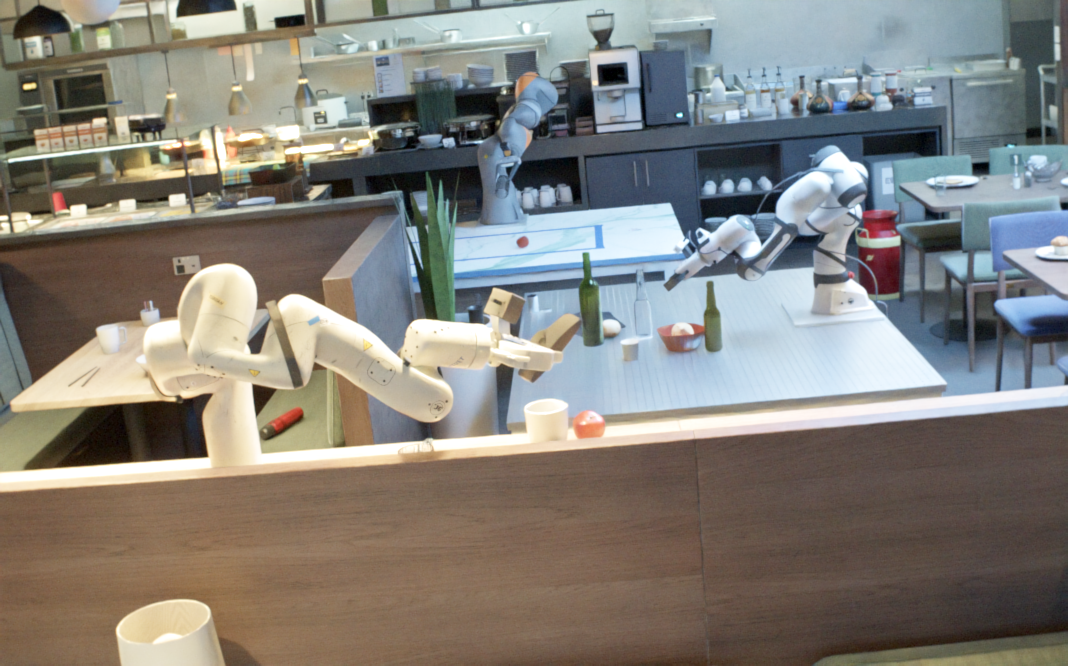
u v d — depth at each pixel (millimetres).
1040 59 12901
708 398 3831
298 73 11941
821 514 2129
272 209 5363
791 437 2096
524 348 2172
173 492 2164
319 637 2223
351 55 11585
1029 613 2162
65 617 2235
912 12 11574
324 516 2164
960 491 2109
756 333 4450
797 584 2163
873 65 11664
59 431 4996
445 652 2220
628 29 11725
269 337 2010
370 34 11825
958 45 11631
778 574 2159
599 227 6538
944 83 10971
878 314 4474
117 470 2685
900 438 2090
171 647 1967
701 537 2148
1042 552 2132
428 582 2187
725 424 2594
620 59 8635
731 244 4279
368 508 2157
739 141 8723
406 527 2163
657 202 8874
